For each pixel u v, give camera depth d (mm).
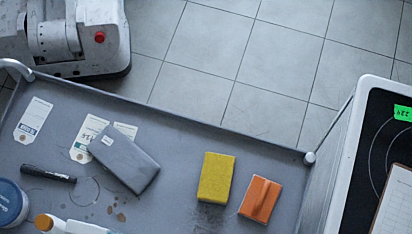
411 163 1097
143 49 2231
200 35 2251
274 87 2159
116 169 1135
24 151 1186
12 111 1222
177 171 1165
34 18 1852
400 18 2274
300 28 2258
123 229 1120
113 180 1160
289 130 2091
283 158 1172
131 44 2241
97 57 1940
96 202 1142
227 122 2107
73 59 1952
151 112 1216
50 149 1187
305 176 1157
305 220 1408
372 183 1083
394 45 2224
